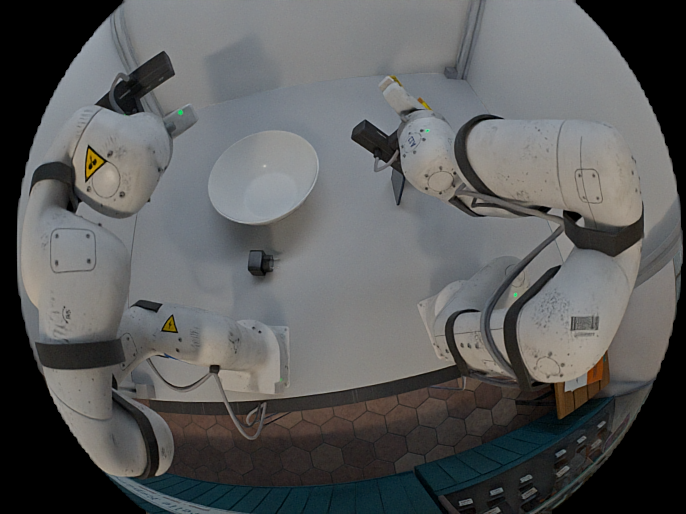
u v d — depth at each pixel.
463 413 1.312
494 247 0.682
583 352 0.144
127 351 0.294
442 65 0.925
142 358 0.329
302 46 0.789
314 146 0.808
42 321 0.095
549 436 0.891
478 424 1.279
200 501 0.757
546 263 0.661
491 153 0.237
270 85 0.906
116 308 0.152
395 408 1.343
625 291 0.149
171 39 0.609
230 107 0.899
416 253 0.679
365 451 1.253
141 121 0.182
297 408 0.551
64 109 0.329
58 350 0.096
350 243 0.691
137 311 0.336
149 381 0.555
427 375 0.575
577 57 0.389
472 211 0.360
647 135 0.261
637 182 0.134
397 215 0.718
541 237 0.691
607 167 0.141
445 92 0.912
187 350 0.332
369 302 0.637
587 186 0.161
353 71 0.919
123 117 0.165
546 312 0.174
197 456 1.200
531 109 0.653
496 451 1.025
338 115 0.858
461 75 0.939
